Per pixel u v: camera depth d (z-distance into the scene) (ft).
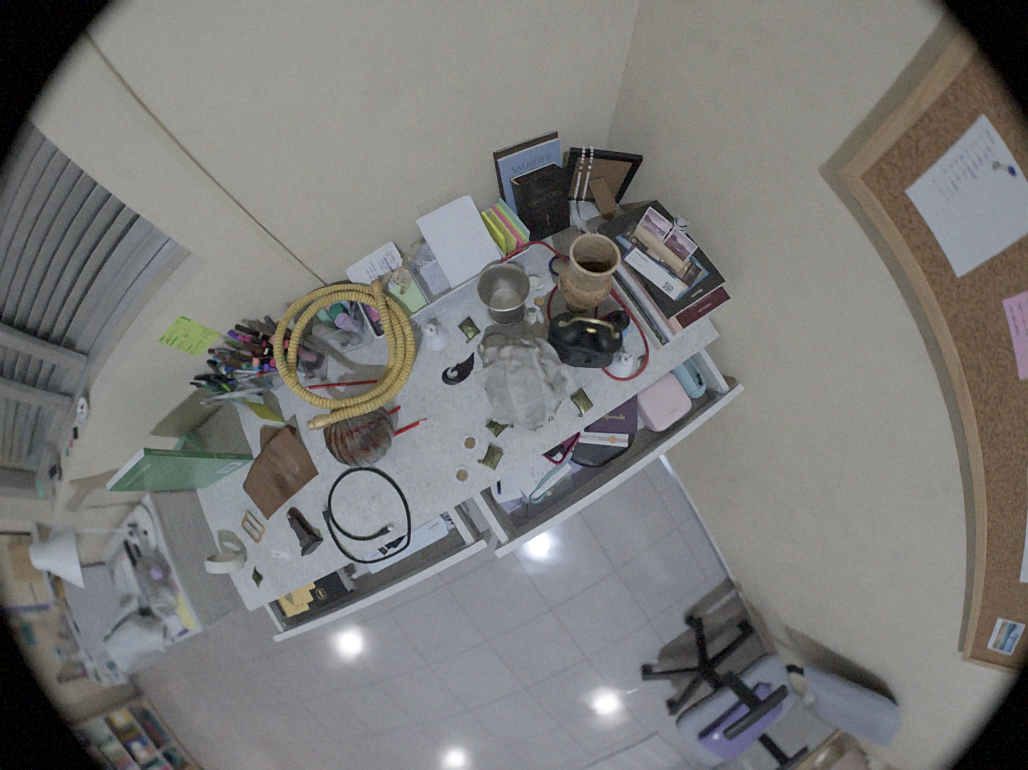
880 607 1.187
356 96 0.861
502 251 1.944
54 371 0.617
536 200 1.773
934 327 0.602
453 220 1.746
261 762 2.797
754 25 0.559
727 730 1.650
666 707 3.440
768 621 3.162
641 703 3.550
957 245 0.389
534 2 0.756
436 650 3.761
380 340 1.964
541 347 1.644
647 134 1.512
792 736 2.037
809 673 1.833
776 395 1.765
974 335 0.431
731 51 0.740
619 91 1.428
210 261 1.033
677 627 3.810
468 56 0.924
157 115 0.368
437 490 1.803
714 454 2.895
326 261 1.567
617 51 1.136
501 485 2.086
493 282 1.825
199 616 1.575
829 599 1.804
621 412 1.982
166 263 0.965
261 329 1.642
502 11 0.762
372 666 3.666
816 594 1.985
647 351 1.911
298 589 1.748
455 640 3.800
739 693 2.050
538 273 2.044
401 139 1.174
